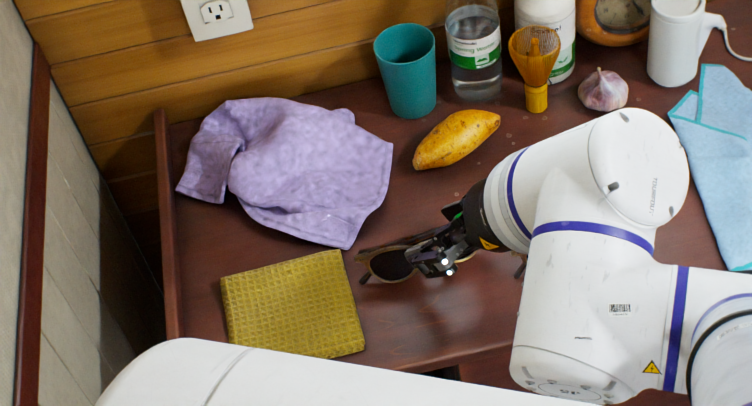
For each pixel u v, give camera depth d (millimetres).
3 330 928
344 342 1100
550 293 820
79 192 1284
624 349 799
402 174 1252
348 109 1336
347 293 1143
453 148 1218
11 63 1131
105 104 1323
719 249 1117
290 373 298
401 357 1088
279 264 1175
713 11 1363
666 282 805
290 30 1290
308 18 1282
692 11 1208
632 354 799
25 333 964
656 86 1290
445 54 1366
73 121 1357
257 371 298
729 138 1201
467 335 1094
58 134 1251
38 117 1163
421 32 1274
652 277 811
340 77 1362
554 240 838
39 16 1208
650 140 849
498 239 985
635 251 830
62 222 1183
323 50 1326
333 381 294
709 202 1151
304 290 1153
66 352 1091
